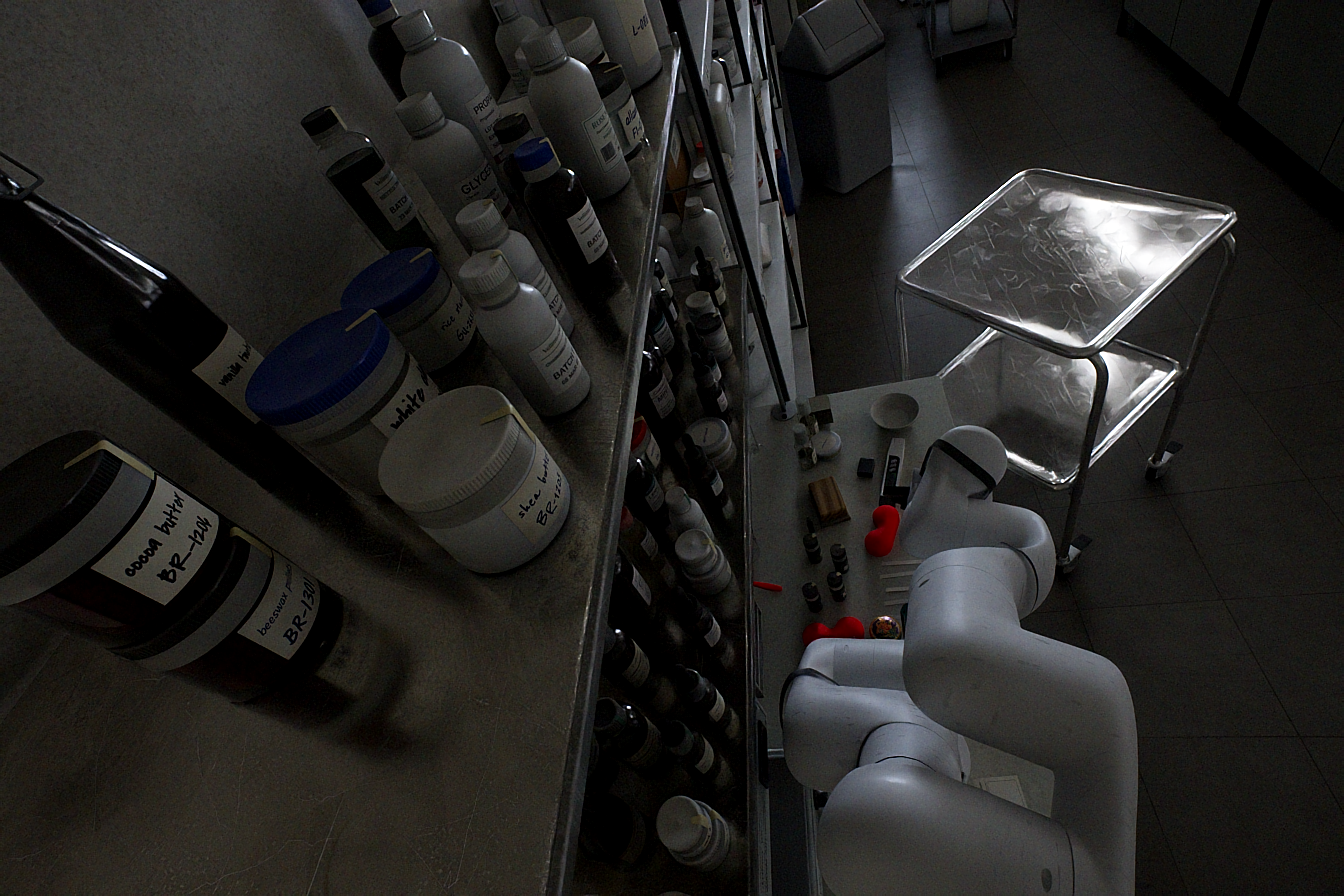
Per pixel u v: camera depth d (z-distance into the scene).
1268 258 2.330
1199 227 1.345
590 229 0.510
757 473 1.301
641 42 0.767
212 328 0.441
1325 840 1.370
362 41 0.946
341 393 0.379
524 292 0.394
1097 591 1.803
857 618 1.049
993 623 0.459
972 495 0.705
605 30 0.741
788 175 3.153
